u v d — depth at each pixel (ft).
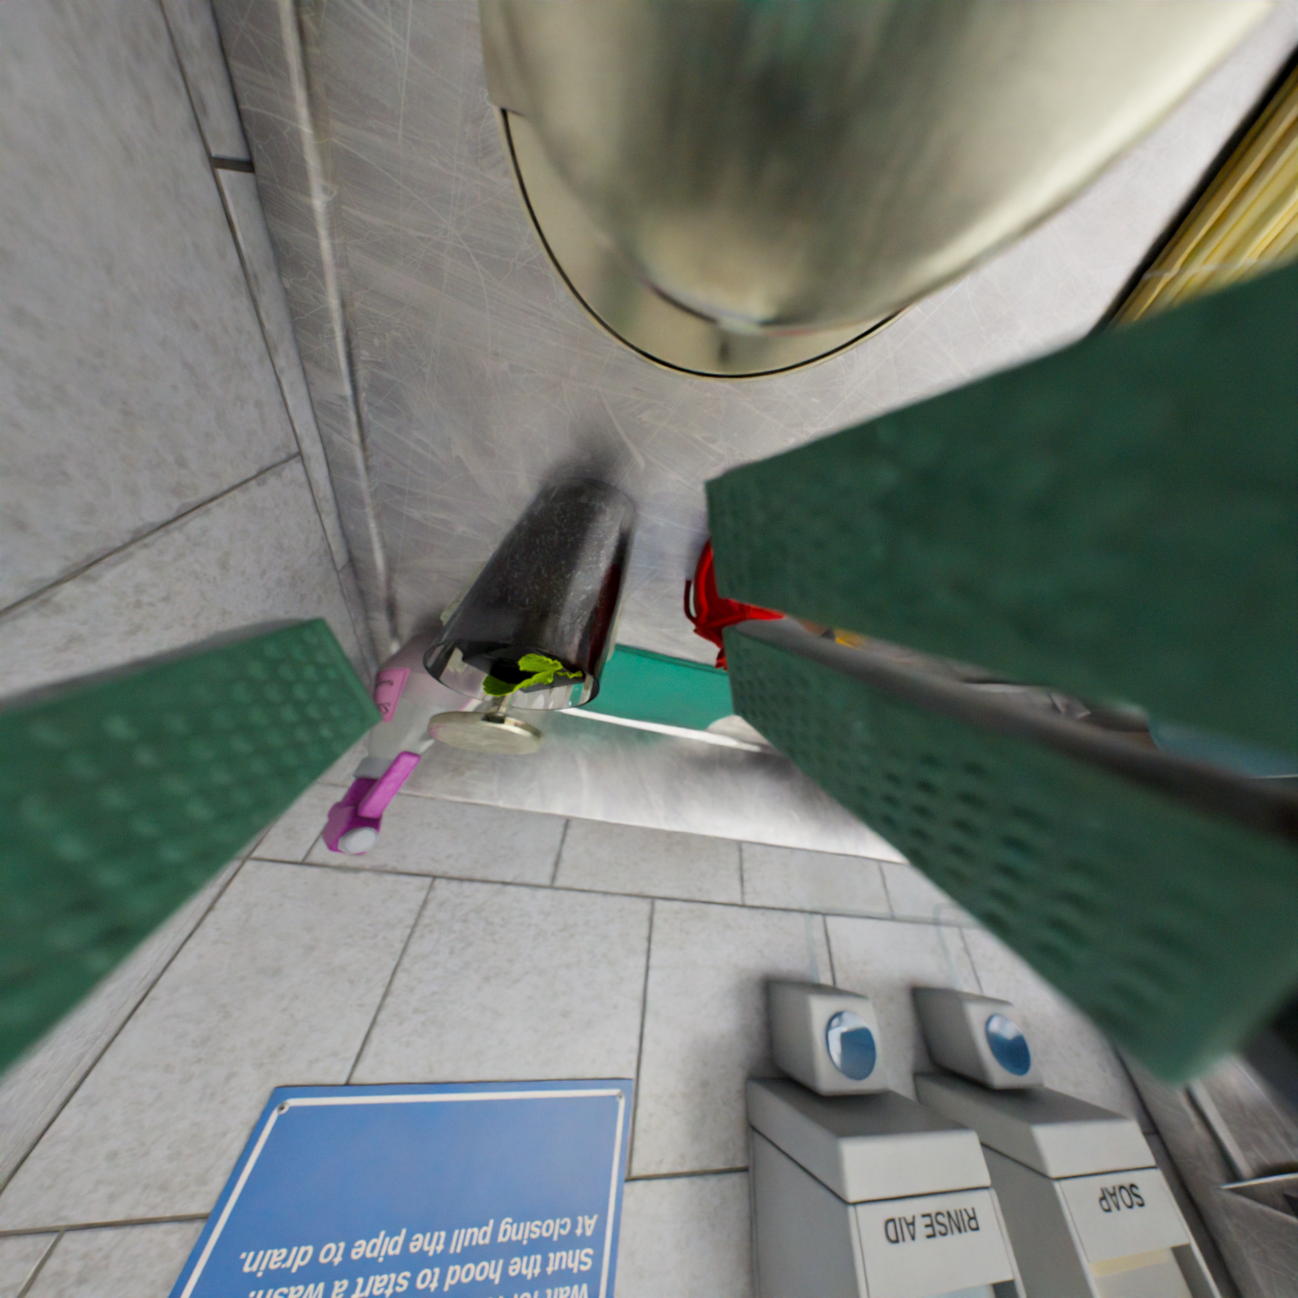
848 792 0.178
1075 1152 1.001
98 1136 0.743
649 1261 0.868
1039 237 0.398
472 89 0.353
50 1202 0.692
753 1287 0.895
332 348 0.521
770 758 1.783
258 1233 0.735
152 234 0.344
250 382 0.487
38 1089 0.669
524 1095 0.951
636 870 1.359
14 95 0.253
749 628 0.243
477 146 0.380
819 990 1.205
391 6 0.322
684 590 0.868
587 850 1.346
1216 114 0.331
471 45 0.334
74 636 0.421
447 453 0.667
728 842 1.538
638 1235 0.885
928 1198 0.851
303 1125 0.822
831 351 0.395
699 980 1.224
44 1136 0.726
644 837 1.439
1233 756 0.978
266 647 0.177
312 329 0.504
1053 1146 0.992
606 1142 0.950
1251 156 0.335
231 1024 0.874
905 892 1.671
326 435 0.630
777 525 0.166
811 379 0.525
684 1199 0.940
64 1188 0.703
